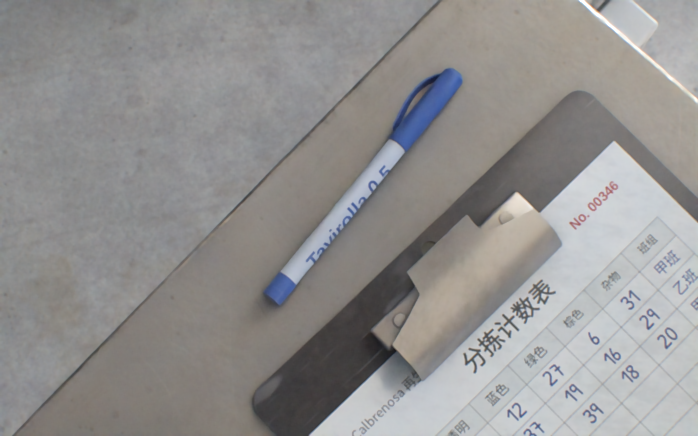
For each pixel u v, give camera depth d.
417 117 0.776
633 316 0.766
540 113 0.791
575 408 0.755
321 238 0.762
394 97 0.790
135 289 1.624
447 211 0.775
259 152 1.661
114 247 1.632
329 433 0.748
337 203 0.768
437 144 0.785
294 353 0.759
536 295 0.767
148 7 1.691
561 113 0.788
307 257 0.760
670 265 0.773
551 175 0.781
